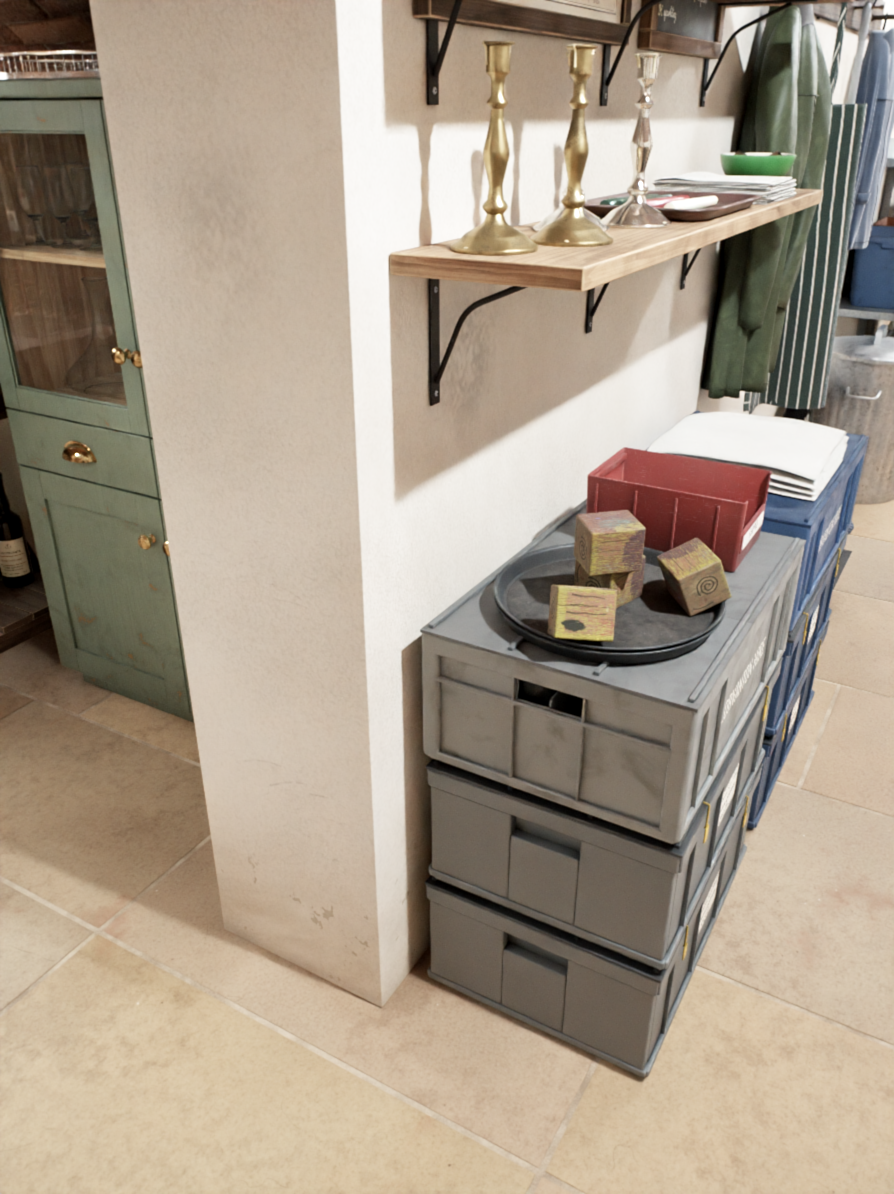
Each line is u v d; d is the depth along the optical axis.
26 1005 1.621
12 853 1.954
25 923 1.785
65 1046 1.550
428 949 1.729
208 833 2.008
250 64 1.030
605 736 1.265
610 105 1.579
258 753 1.506
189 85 1.080
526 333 1.502
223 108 1.069
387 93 1.058
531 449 1.621
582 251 1.130
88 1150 1.395
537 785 1.357
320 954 1.643
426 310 1.231
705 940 1.712
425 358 1.256
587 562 1.316
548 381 1.618
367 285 1.108
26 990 1.652
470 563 1.516
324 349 1.131
